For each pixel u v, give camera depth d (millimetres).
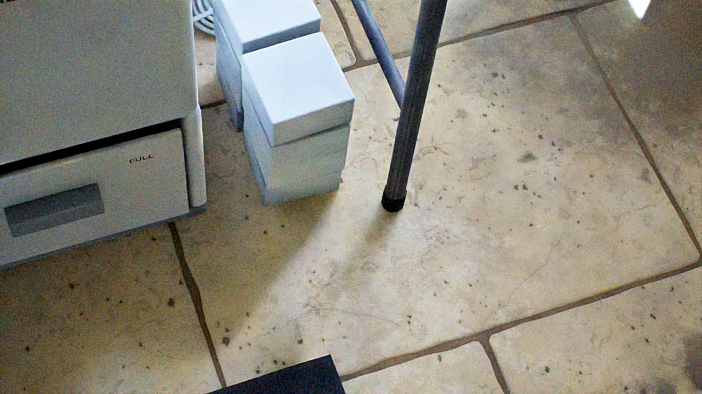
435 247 1472
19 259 1344
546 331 1429
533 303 1445
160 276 1429
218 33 1451
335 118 1350
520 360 1409
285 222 1475
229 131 1532
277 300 1424
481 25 1640
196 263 1440
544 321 1435
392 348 1405
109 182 1268
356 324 1416
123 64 1104
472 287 1450
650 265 1480
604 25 1654
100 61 1087
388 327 1417
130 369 1371
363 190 1504
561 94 1594
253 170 1490
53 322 1392
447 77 1595
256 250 1454
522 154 1545
